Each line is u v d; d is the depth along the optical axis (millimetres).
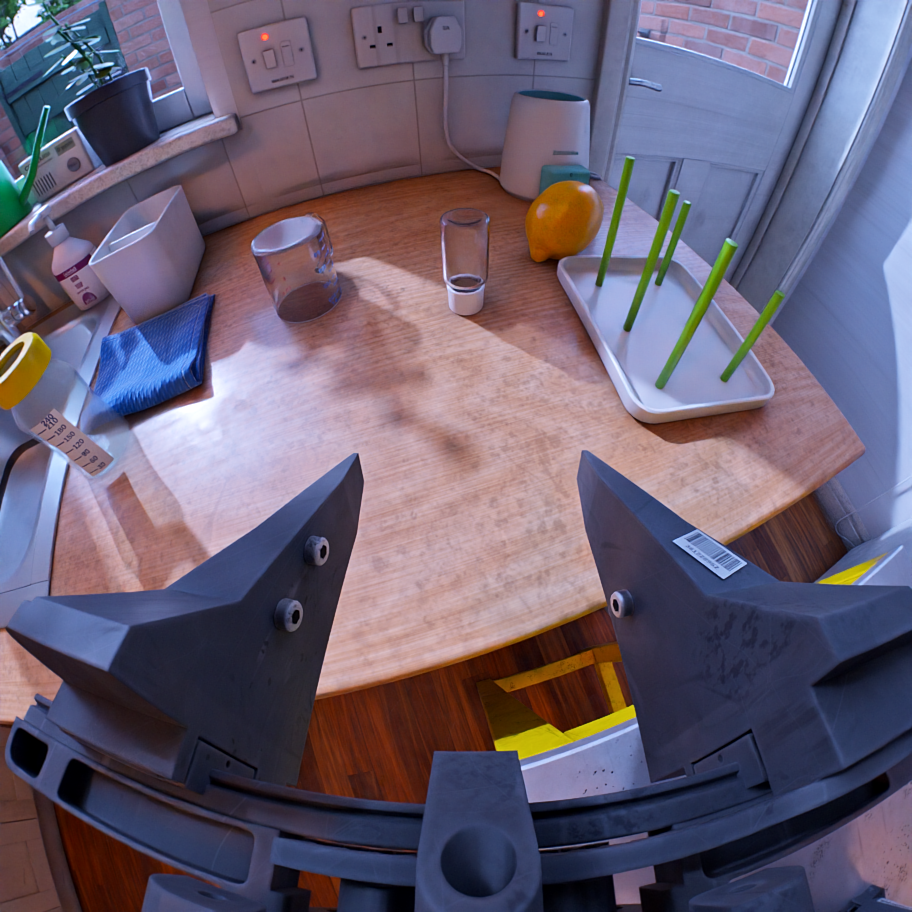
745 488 241
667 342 309
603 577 89
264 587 59
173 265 333
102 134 269
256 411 284
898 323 705
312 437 270
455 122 452
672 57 505
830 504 1112
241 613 53
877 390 843
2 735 531
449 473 254
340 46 316
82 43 182
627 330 314
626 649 78
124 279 302
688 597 56
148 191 370
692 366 295
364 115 408
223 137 345
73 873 458
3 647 171
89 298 379
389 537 232
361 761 830
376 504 243
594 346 311
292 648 68
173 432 277
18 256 320
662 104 606
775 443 260
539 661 967
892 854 71
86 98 217
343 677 190
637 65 523
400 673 192
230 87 312
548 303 340
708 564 58
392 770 819
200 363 308
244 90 321
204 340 330
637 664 73
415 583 218
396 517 239
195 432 276
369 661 195
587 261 358
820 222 772
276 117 368
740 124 656
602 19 336
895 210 576
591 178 512
